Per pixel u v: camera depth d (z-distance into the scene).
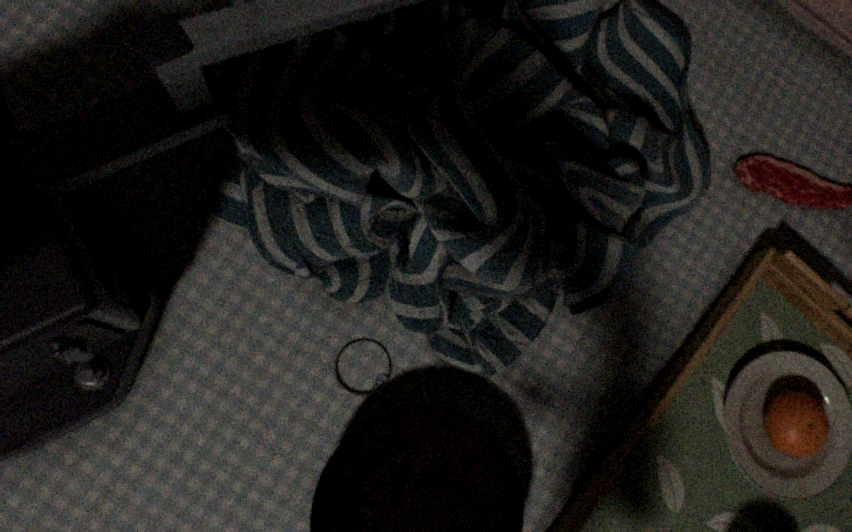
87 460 0.663
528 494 0.731
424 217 0.647
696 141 0.810
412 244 0.693
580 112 0.748
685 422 0.765
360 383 0.722
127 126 0.523
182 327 0.704
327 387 0.715
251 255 0.730
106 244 0.660
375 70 0.705
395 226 0.730
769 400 0.783
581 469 0.746
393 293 0.699
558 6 0.751
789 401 0.747
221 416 0.690
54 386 0.629
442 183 0.669
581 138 0.751
